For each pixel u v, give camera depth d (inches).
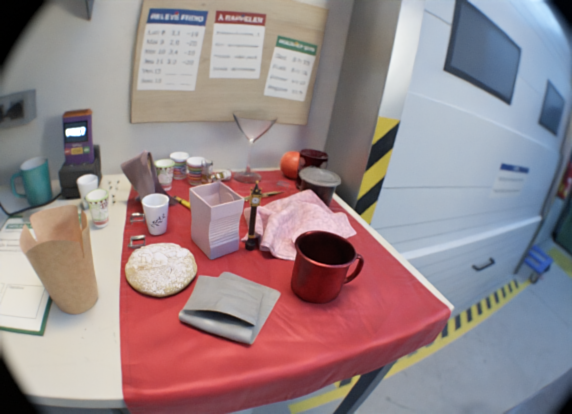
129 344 11.50
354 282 18.95
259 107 29.69
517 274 88.27
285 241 21.39
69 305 11.26
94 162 21.74
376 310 16.89
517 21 33.05
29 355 8.31
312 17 26.37
